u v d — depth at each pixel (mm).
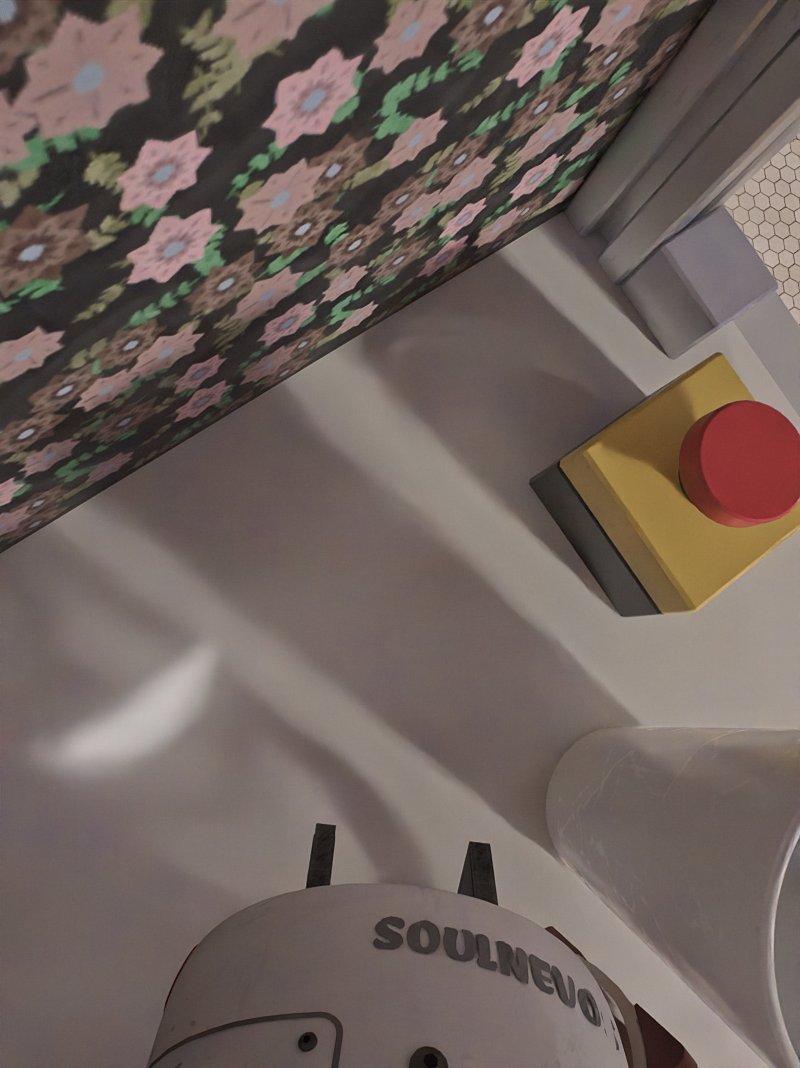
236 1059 101
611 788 242
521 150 238
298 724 286
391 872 285
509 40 172
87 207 133
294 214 182
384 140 177
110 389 206
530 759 300
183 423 271
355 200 196
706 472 242
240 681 284
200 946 126
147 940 266
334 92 148
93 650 275
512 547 310
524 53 182
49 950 260
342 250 220
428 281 303
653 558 265
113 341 183
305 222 190
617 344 331
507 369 320
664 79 253
